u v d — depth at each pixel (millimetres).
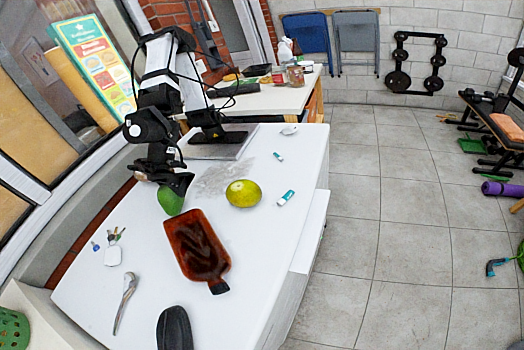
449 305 720
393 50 1600
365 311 844
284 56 908
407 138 1701
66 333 270
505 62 1127
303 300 967
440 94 1795
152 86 375
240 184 439
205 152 654
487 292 682
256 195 442
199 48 948
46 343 233
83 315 333
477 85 1491
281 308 429
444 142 1561
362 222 1231
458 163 1358
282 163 567
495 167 1131
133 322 316
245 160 610
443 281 825
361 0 1248
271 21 1688
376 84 2020
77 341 261
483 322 580
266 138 672
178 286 367
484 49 1144
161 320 281
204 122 591
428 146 1571
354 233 1191
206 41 928
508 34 897
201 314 317
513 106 1222
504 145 930
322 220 436
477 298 684
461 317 649
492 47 1084
